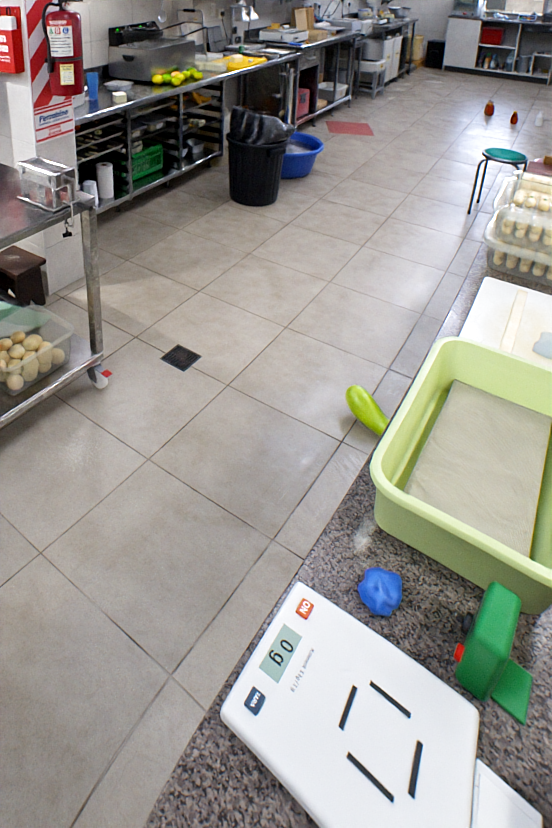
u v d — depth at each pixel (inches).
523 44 303.68
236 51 197.43
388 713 17.68
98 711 46.13
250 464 73.17
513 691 18.63
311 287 113.92
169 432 80.01
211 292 114.85
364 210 146.76
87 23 150.74
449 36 316.33
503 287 42.95
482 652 17.78
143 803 40.47
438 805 15.78
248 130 147.39
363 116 233.13
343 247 128.70
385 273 116.61
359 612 21.57
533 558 22.90
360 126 219.11
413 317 101.08
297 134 182.19
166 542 62.78
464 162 176.78
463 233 130.66
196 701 46.51
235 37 204.69
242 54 189.72
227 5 197.69
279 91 199.94
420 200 150.51
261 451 75.17
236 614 53.78
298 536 61.90
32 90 100.62
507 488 25.39
